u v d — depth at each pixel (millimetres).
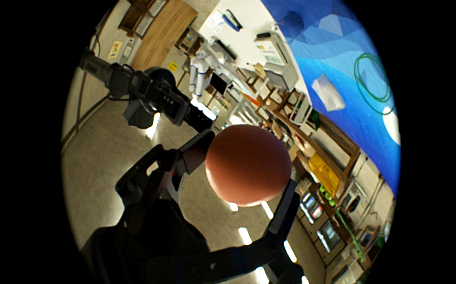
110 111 1657
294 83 579
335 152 2360
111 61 1100
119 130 1688
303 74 439
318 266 4099
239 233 2517
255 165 79
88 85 685
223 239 2083
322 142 2853
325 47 214
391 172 125
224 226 2363
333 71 255
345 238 4217
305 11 167
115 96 175
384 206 721
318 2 107
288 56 485
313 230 6147
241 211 3235
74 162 558
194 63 1938
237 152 83
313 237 5963
